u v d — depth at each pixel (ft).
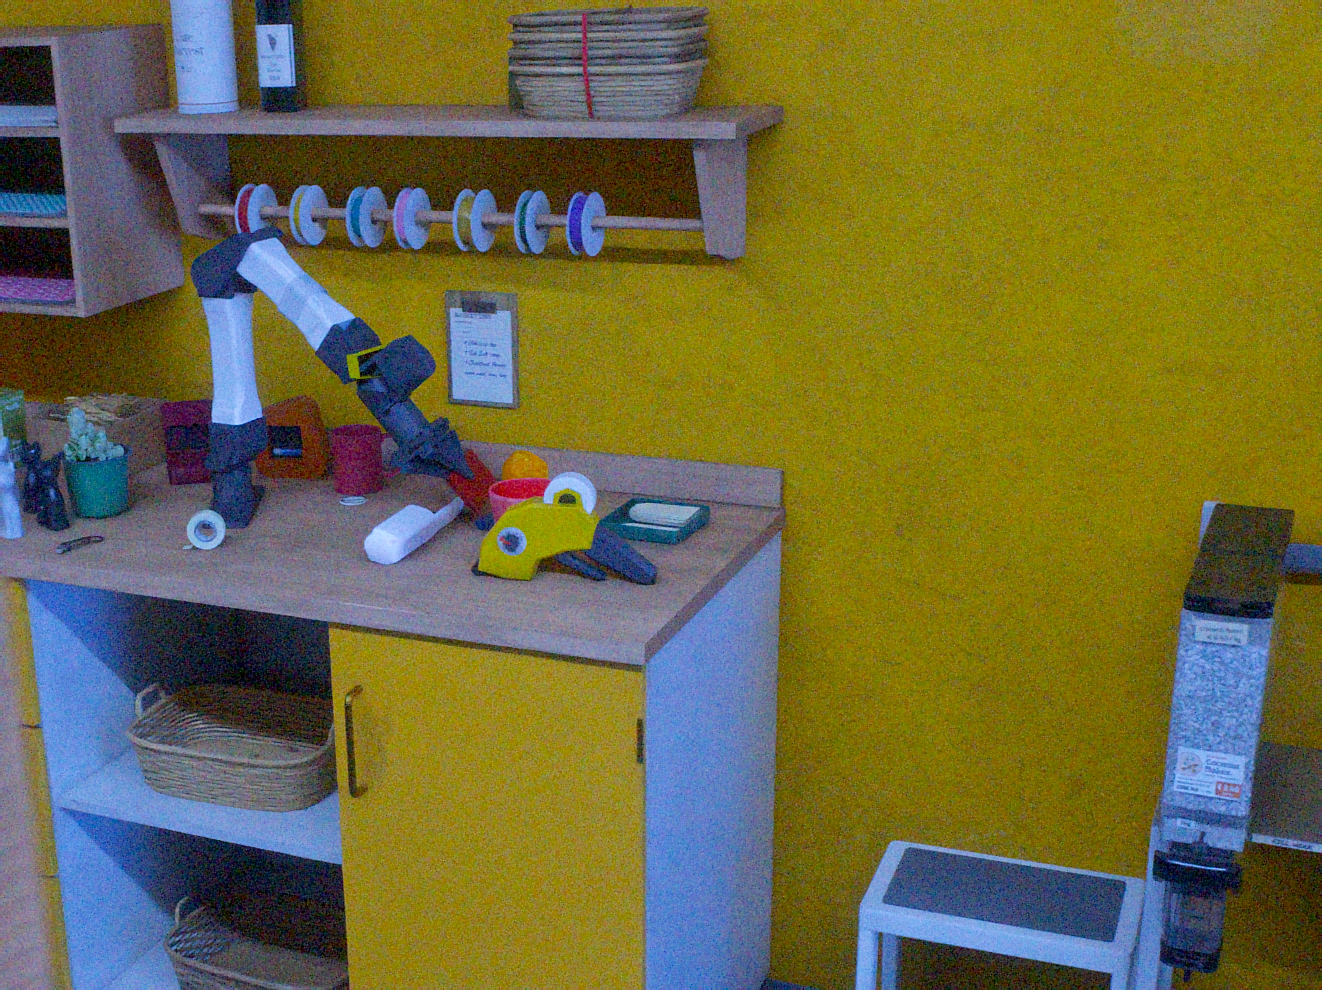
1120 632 8.892
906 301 8.858
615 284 9.497
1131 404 8.542
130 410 10.538
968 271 8.685
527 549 8.491
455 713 8.371
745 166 8.973
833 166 8.814
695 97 9.009
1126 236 8.326
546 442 9.957
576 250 9.141
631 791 8.083
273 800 9.465
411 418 8.948
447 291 9.908
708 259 9.234
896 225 8.768
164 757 9.605
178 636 10.635
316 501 9.882
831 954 10.150
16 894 0.695
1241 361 8.273
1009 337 8.695
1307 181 7.932
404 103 9.711
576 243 9.069
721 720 8.948
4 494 9.457
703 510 9.287
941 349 8.855
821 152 8.819
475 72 9.480
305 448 10.234
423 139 9.727
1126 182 8.256
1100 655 8.970
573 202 9.048
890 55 8.540
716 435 9.506
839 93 8.696
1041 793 9.322
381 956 9.012
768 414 9.346
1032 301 8.597
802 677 9.712
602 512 9.483
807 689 9.721
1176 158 8.134
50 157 10.792
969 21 8.341
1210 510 8.415
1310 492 8.314
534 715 8.185
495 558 8.546
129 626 10.193
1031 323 8.630
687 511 9.216
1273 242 8.065
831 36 8.632
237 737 10.326
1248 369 8.271
